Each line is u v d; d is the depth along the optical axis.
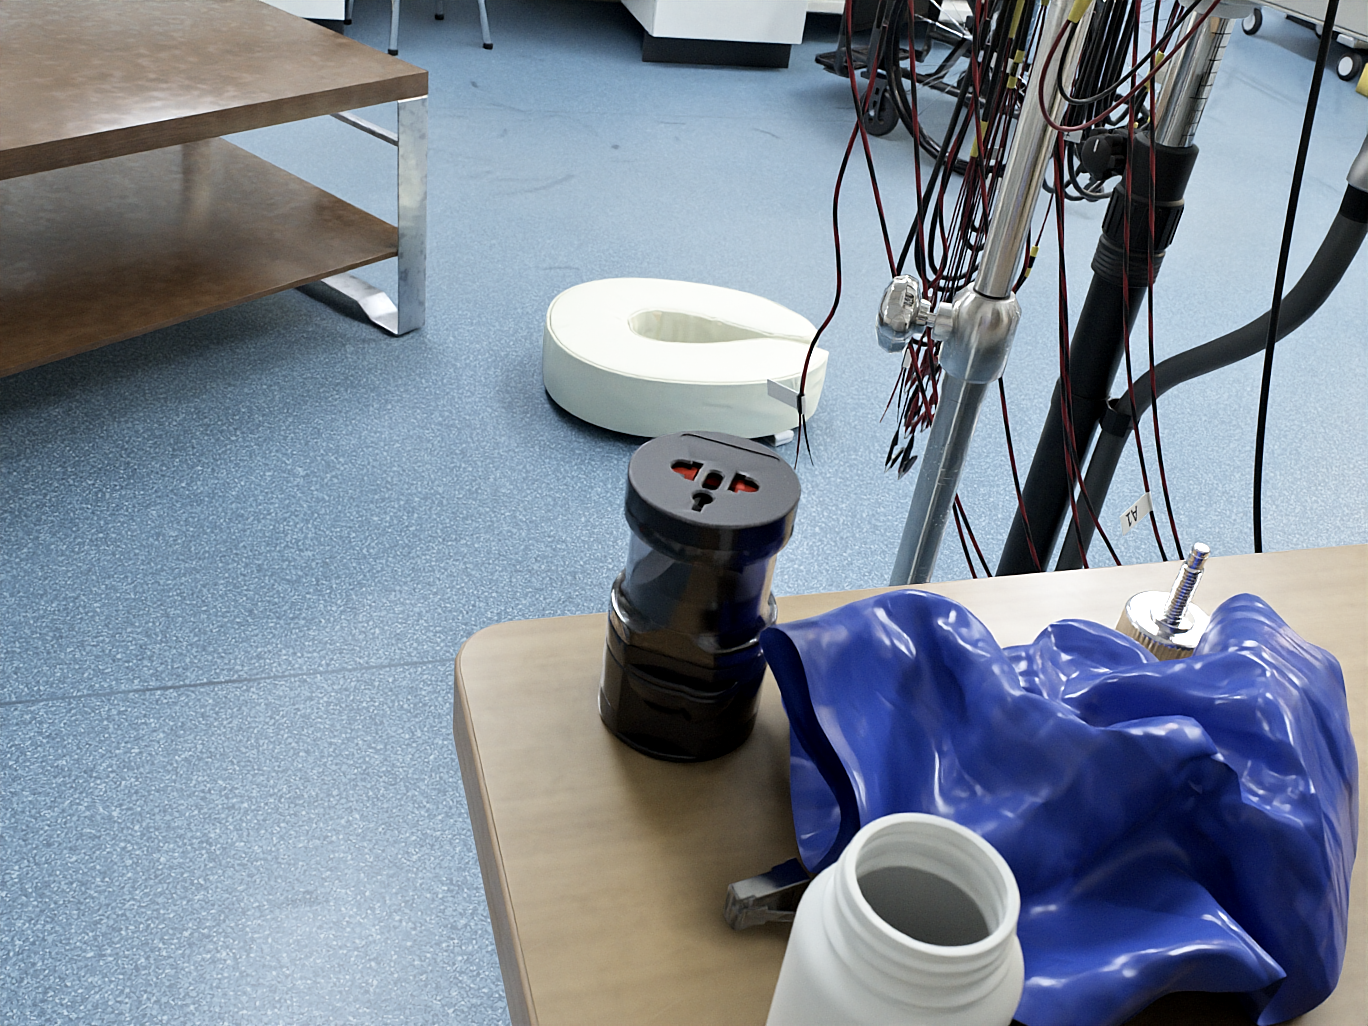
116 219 2.051
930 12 3.671
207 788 1.347
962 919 0.286
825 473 2.015
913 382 1.443
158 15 2.027
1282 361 2.589
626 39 3.884
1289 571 0.522
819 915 0.263
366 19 3.698
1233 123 4.007
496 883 0.353
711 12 3.618
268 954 1.197
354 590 1.637
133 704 1.429
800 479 1.991
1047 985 0.313
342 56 1.980
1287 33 5.238
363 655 1.542
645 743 0.393
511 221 2.655
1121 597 0.491
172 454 1.827
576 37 3.830
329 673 1.509
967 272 1.385
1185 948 0.310
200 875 1.258
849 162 3.233
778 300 2.512
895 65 3.285
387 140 2.068
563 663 0.420
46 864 1.245
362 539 1.725
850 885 0.251
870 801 0.340
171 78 1.800
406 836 1.330
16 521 1.661
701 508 0.359
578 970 0.327
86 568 1.604
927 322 0.739
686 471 0.366
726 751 0.394
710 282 2.539
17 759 1.345
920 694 0.371
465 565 1.708
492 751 0.384
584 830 0.364
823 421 2.147
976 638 0.368
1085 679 0.393
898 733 0.361
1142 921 0.329
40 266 1.890
